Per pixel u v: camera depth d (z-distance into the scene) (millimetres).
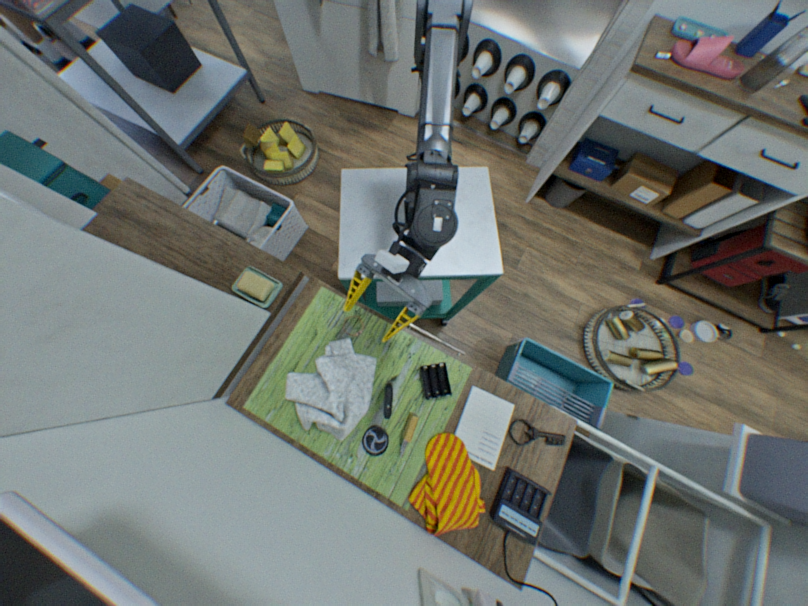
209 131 1831
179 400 467
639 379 1423
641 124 1075
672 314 1535
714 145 1019
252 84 1775
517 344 1260
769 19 856
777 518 652
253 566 272
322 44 1600
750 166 1020
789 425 1384
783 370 1460
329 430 548
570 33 1422
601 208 1718
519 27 1434
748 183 1229
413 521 520
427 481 527
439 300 1209
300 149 1746
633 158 1354
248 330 557
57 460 267
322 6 1419
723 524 757
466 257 701
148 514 265
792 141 908
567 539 798
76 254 244
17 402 256
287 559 301
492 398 576
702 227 1345
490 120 1856
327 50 1624
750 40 903
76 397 305
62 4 964
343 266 688
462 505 505
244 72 1680
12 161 857
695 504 836
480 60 1495
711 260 1448
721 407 1403
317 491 452
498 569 502
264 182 1728
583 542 757
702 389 1426
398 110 1869
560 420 574
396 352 604
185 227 660
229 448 435
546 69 1432
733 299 1502
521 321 1509
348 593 301
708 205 1266
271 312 606
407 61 1553
